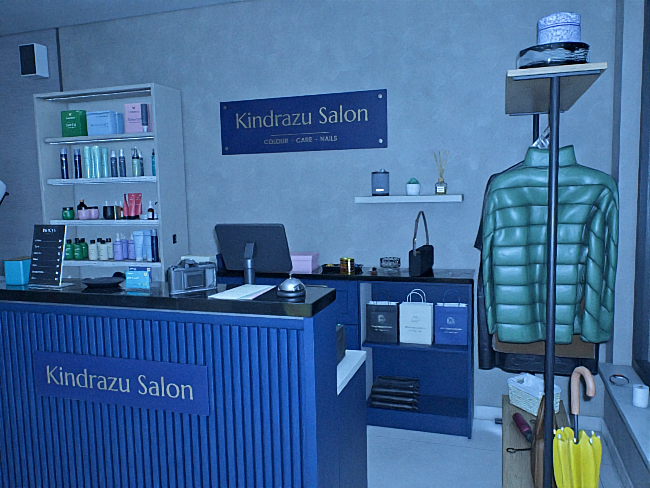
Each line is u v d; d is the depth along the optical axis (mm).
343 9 3190
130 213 3540
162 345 1683
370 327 3108
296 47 3304
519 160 2978
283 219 3451
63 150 3685
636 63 2584
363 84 3201
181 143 3583
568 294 2049
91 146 3816
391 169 3203
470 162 3059
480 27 2967
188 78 3554
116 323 1730
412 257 2913
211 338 1630
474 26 2976
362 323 3090
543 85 2091
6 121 4065
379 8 3125
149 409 1725
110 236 3848
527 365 2594
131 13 3568
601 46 2797
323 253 3392
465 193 3086
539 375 3066
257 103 3383
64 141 3609
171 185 3478
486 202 2157
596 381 2976
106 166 3729
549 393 1971
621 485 2455
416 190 3047
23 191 4086
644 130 2559
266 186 3463
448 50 3032
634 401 2245
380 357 3325
